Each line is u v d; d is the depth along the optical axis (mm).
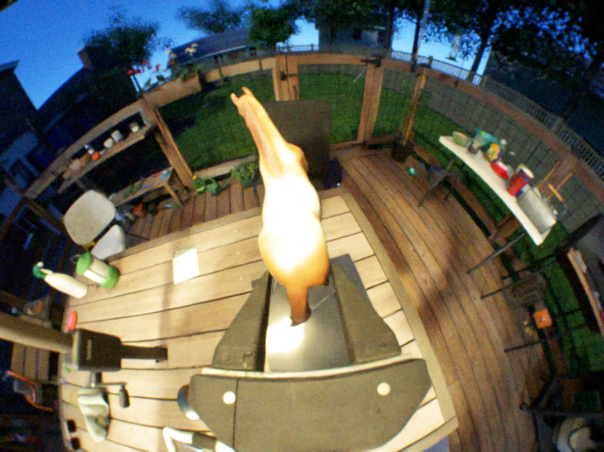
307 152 1032
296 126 910
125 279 508
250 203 1694
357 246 534
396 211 1534
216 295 473
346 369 74
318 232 119
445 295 1068
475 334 860
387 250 1323
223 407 55
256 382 65
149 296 472
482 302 976
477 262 1169
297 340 397
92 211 943
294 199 126
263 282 133
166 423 259
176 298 469
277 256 119
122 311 438
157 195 1775
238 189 1827
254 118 116
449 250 1267
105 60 3036
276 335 407
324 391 60
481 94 832
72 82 2508
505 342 750
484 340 816
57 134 1588
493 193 2170
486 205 2061
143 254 567
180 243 583
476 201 1349
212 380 65
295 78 1247
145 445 202
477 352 785
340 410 52
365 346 78
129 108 941
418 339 366
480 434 424
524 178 509
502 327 822
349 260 507
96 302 450
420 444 207
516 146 2383
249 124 119
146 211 1631
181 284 495
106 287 463
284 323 423
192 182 1829
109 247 947
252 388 63
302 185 133
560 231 1541
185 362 365
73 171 919
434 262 1225
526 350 641
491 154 768
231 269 517
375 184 1748
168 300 465
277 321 426
